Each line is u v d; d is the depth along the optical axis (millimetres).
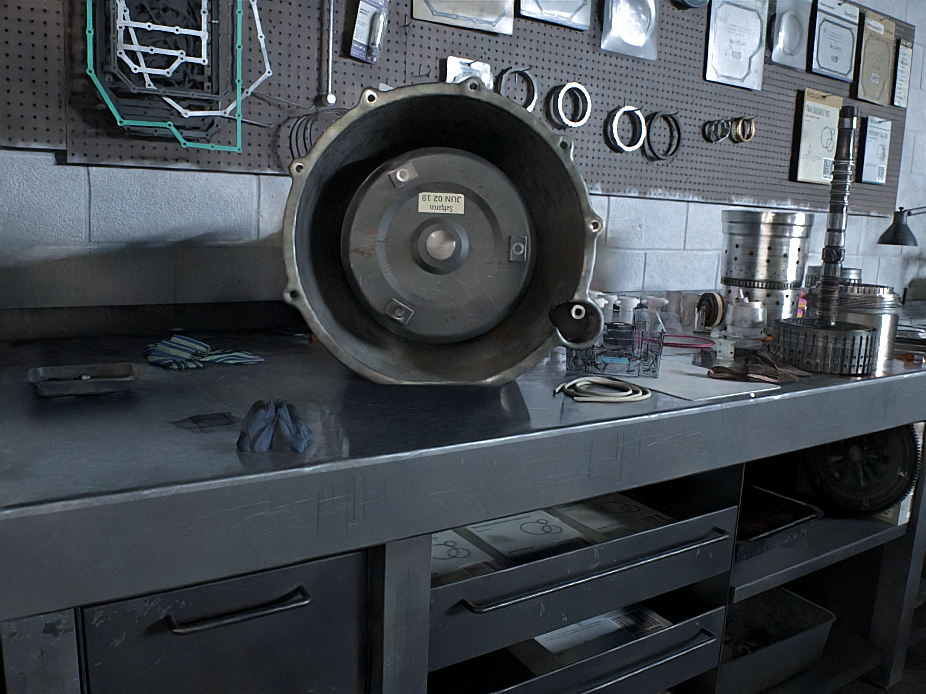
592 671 1348
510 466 1112
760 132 2898
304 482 937
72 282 1728
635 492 1749
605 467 1221
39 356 1516
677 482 1638
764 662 1755
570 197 1158
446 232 1134
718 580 1556
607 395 1367
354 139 1157
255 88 1848
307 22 1888
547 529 1521
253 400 1242
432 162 1146
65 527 793
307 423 1122
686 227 2803
